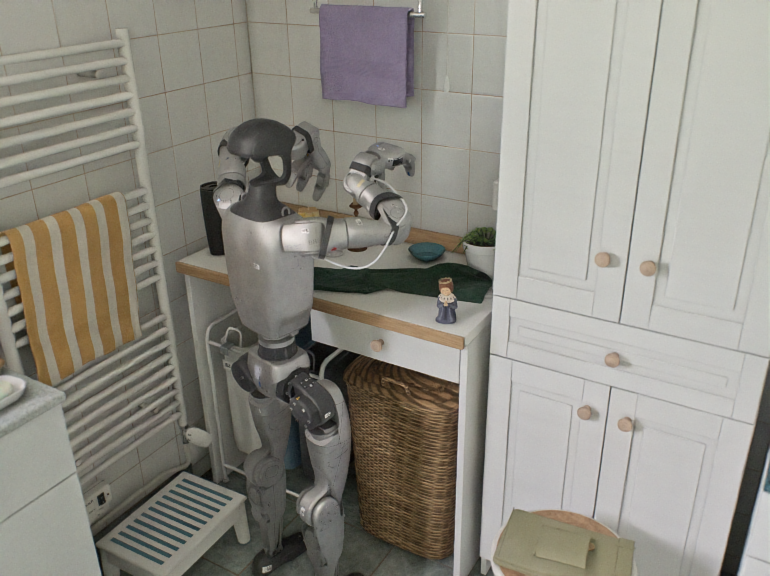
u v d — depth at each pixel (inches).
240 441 96.24
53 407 58.48
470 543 82.72
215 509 84.94
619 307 63.08
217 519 83.55
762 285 56.43
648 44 54.25
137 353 85.82
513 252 66.32
